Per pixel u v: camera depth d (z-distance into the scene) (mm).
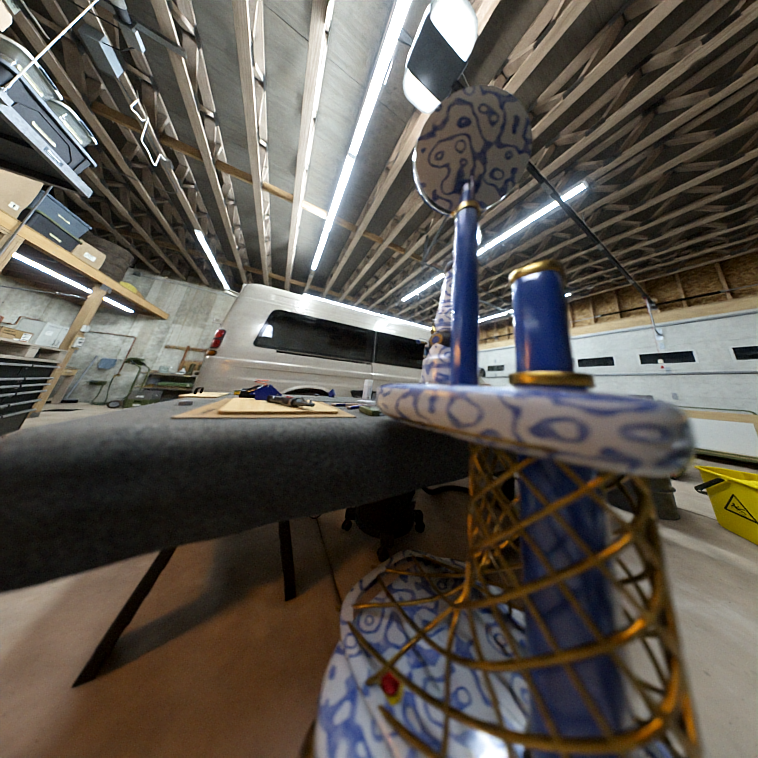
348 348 4864
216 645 519
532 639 273
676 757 265
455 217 466
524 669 237
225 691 444
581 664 237
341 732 288
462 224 433
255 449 371
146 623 554
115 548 280
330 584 698
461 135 453
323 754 275
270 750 377
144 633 532
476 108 436
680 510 1384
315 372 2631
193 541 322
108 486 280
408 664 363
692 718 196
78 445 278
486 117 440
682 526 1195
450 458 597
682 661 199
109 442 293
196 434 344
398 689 329
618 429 197
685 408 3338
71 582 645
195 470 325
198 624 560
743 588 799
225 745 378
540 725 248
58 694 424
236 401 676
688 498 1581
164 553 547
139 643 512
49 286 3411
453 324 384
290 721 410
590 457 206
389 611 448
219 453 345
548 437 225
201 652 503
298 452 402
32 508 248
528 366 368
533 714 258
